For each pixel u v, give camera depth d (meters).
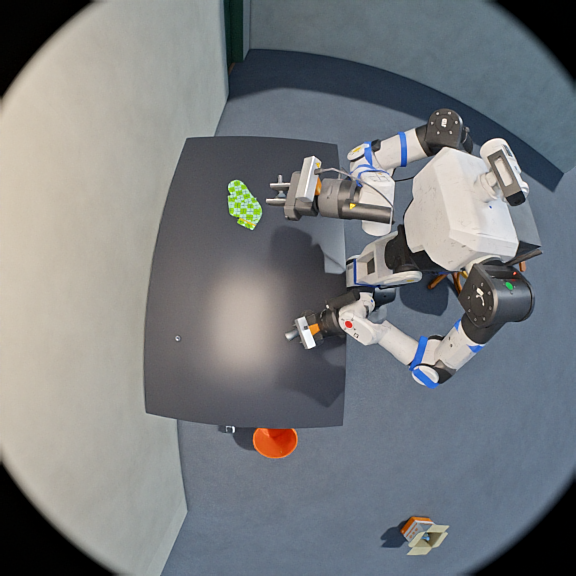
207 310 0.870
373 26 1.929
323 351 0.889
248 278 0.915
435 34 1.791
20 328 0.311
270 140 1.077
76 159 0.451
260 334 0.876
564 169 3.212
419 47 2.085
